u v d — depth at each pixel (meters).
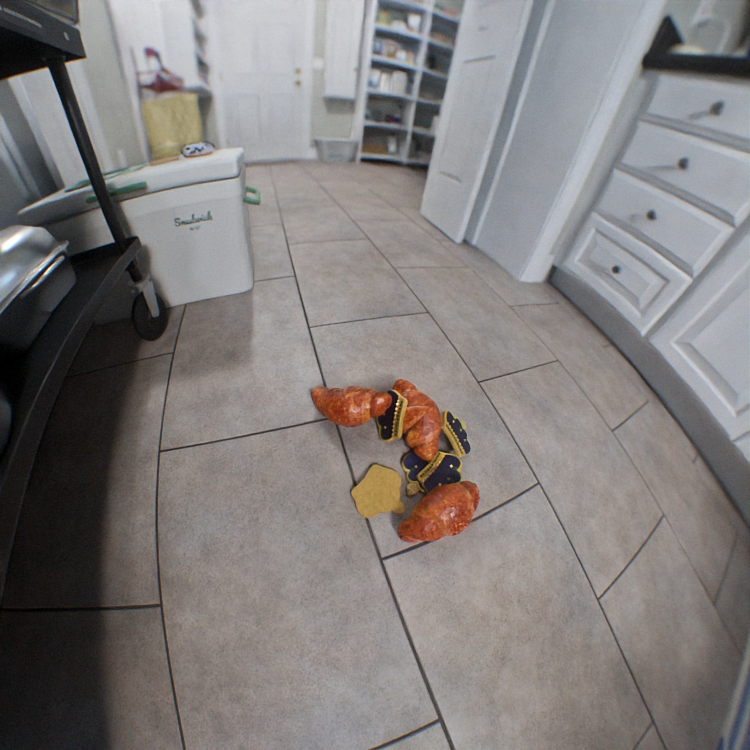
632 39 0.248
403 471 0.416
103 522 0.283
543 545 0.341
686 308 0.451
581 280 0.786
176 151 0.459
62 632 0.166
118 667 0.166
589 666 0.206
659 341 0.549
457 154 0.891
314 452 0.422
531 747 0.145
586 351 0.700
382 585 0.302
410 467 0.413
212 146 0.463
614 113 0.410
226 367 0.511
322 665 0.226
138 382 0.459
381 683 0.215
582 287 0.799
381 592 0.296
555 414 0.522
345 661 0.232
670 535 0.330
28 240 0.207
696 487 0.401
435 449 0.402
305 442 0.431
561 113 0.508
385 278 0.792
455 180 0.964
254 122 2.143
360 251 0.903
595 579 0.295
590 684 0.188
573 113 0.476
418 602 0.289
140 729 0.126
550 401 0.545
